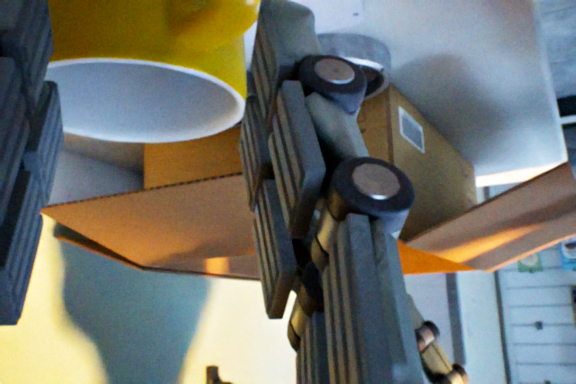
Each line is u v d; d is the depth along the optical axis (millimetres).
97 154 669
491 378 2984
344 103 128
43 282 624
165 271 610
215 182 403
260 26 148
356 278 92
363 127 490
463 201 686
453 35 424
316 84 126
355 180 106
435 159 596
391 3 379
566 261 3269
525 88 526
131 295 738
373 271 94
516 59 468
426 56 454
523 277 3439
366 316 87
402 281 100
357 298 90
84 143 629
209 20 190
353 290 92
